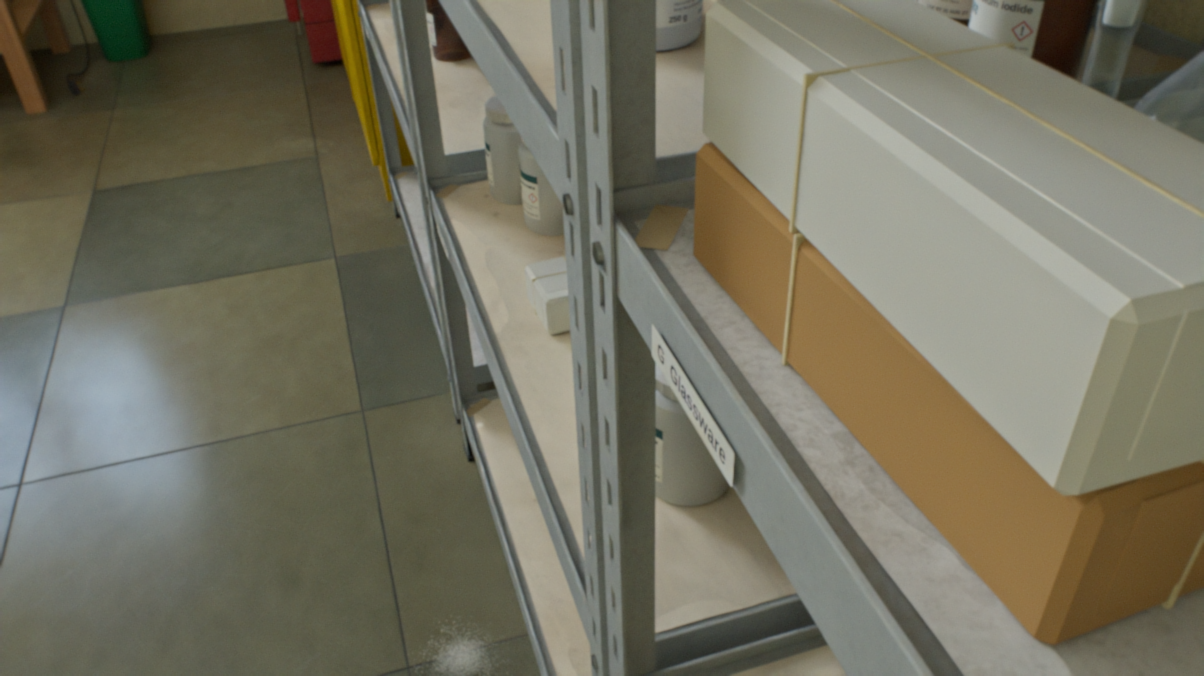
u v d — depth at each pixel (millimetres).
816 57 338
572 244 560
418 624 1441
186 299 2185
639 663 733
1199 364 225
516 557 1397
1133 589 274
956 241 262
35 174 2739
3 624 1465
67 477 1723
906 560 306
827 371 358
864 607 286
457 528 1595
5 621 1469
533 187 1274
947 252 267
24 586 1524
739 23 373
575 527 877
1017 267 240
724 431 374
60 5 3557
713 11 390
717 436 376
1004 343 251
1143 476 251
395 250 2333
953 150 275
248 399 1886
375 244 2359
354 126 2942
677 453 859
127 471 1731
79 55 3545
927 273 279
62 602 1495
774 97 350
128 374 1964
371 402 1867
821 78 322
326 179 2655
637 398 581
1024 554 274
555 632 1287
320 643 1419
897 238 290
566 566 852
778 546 343
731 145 397
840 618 304
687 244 471
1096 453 234
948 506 304
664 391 834
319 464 1730
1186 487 252
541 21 752
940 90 309
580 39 469
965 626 284
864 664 294
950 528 306
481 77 1798
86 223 2493
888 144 286
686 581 827
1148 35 670
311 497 1663
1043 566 267
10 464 1756
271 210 2519
